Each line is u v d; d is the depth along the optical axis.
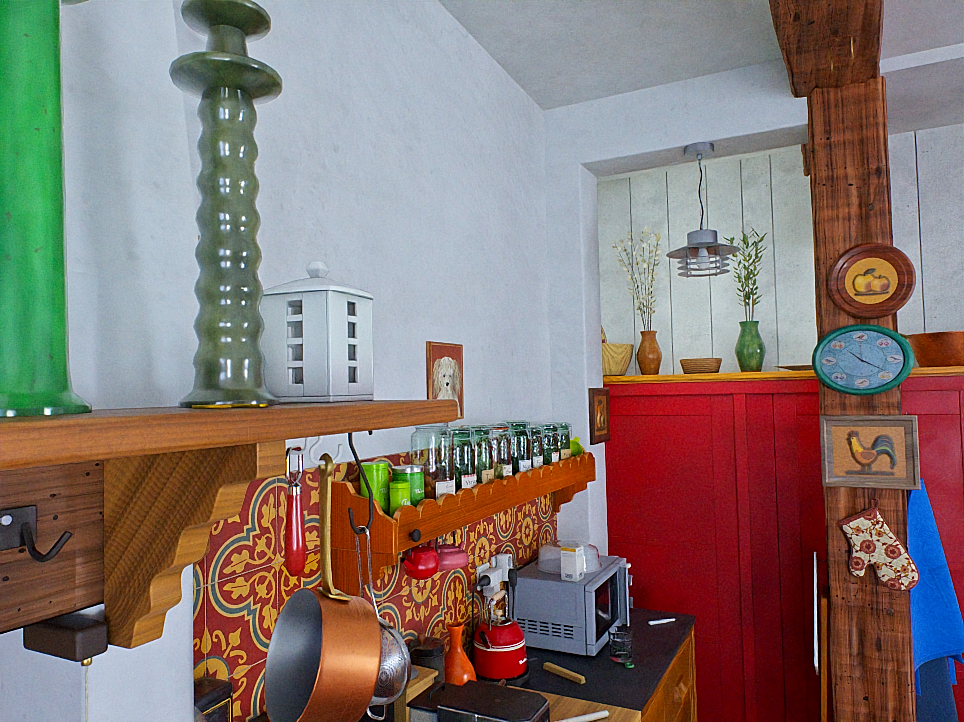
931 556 2.612
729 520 3.358
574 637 2.439
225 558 1.425
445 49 2.365
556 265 3.115
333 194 1.800
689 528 3.448
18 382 0.421
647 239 3.943
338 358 0.655
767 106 2.724
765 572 3.276
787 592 3.229
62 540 0.480
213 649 1.389
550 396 3.103
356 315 0.691
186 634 0.623
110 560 0.539
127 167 0.646
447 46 2.379
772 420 3.279
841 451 2.548
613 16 2.423
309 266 0.692
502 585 2.569
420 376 2.141
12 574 0.486
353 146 1.884
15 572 0.488
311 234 1.718
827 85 2.595
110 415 0.377
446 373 2.255
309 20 1.743
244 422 0.434
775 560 3.258
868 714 2.519
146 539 0.520
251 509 1.493
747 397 3.332
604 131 3.027
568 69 2.790
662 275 3.899
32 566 0.499
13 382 0.420
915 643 2.568
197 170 1.415
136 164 0.656
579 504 3.038
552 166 3.136
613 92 2.985
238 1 0.562
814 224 2.628
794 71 2.495
